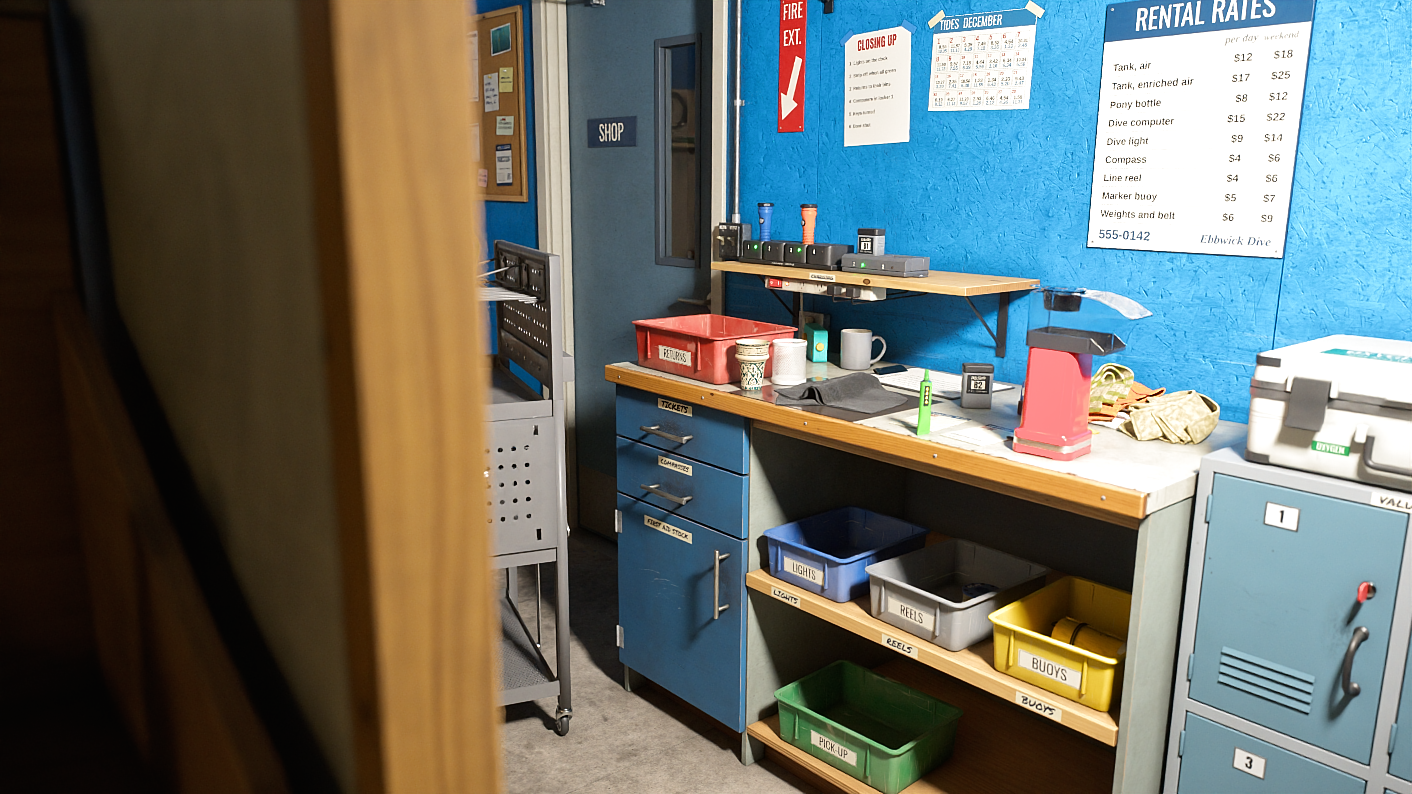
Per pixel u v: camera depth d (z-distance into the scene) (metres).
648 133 3.475
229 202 0.548
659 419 2.525
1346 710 1.548
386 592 0.472
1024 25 2.285
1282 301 1.957
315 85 0.436
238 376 0.578
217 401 0.618
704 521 2.443
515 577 3.096
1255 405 1.604
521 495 2.401
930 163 2.528
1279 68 1.901
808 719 2.313
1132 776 1.730
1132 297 2.182
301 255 0.476
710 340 2.368
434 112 0.449
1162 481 1.643
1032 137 2.309
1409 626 1.469
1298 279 1.931
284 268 0.496
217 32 0.525
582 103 3.744
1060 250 2.294
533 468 2.399
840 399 2.211
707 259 3.331
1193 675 1.723
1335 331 1.895
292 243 0.483
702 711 2.687
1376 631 1.502
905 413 2.112
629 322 3.705
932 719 2.364
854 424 2.014
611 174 3.667
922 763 2.232
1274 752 1.638
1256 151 1.950
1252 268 1.990
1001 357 2.448
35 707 0.797
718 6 2.999
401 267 0.451
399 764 0.491
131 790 0.690
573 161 3.838
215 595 0.686
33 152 0.737
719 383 2.385
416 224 0.452
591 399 3.963
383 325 0.450
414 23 0.436
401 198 0.445
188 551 0.728
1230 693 1.679
